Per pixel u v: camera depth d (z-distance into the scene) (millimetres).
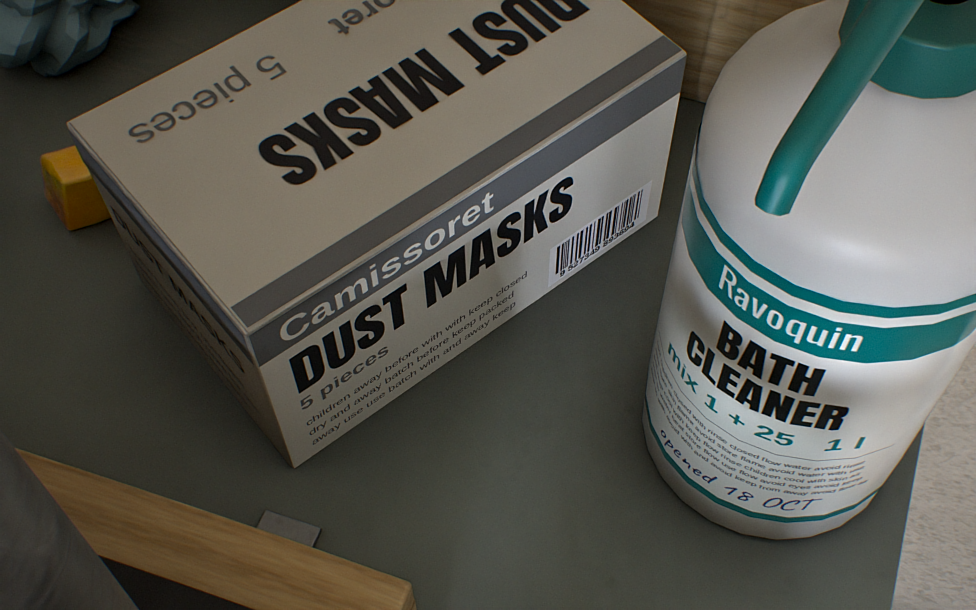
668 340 340
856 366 288
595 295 435
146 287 439
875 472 347
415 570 379
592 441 403
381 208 350
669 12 454
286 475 397
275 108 372
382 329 373
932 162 251
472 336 419
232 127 367
